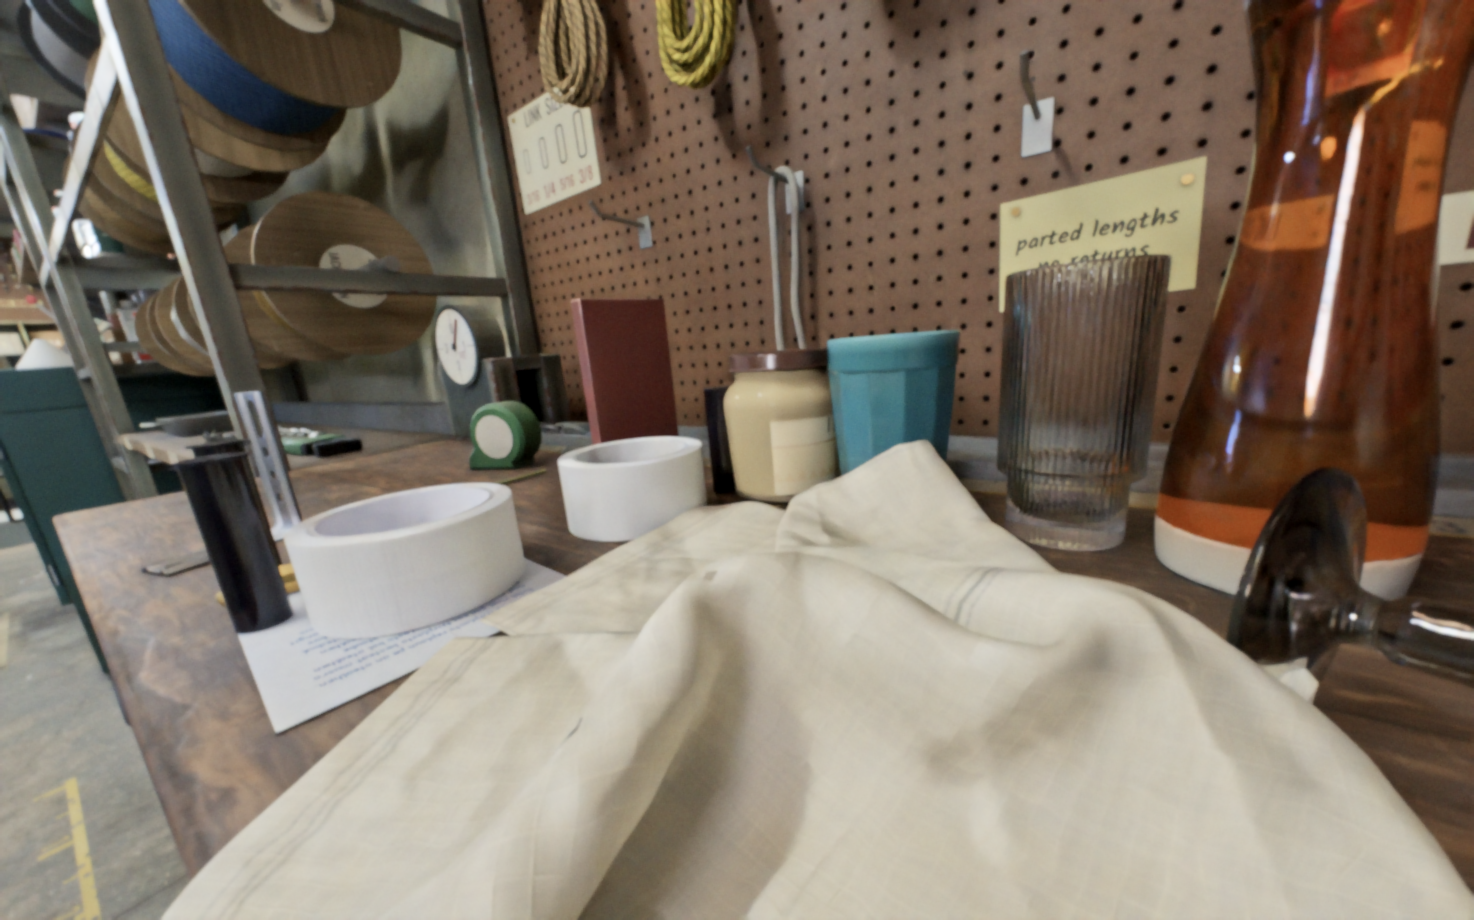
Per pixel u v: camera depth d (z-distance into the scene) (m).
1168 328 0.454
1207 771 0.109
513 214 0.910
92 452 1.829
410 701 0.186
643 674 0.113
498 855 0.086
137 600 0.302
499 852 0.086
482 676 0.197
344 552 0.224
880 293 0.589
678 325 0.769
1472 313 0.360
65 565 1.801
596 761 0.097
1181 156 0.423
